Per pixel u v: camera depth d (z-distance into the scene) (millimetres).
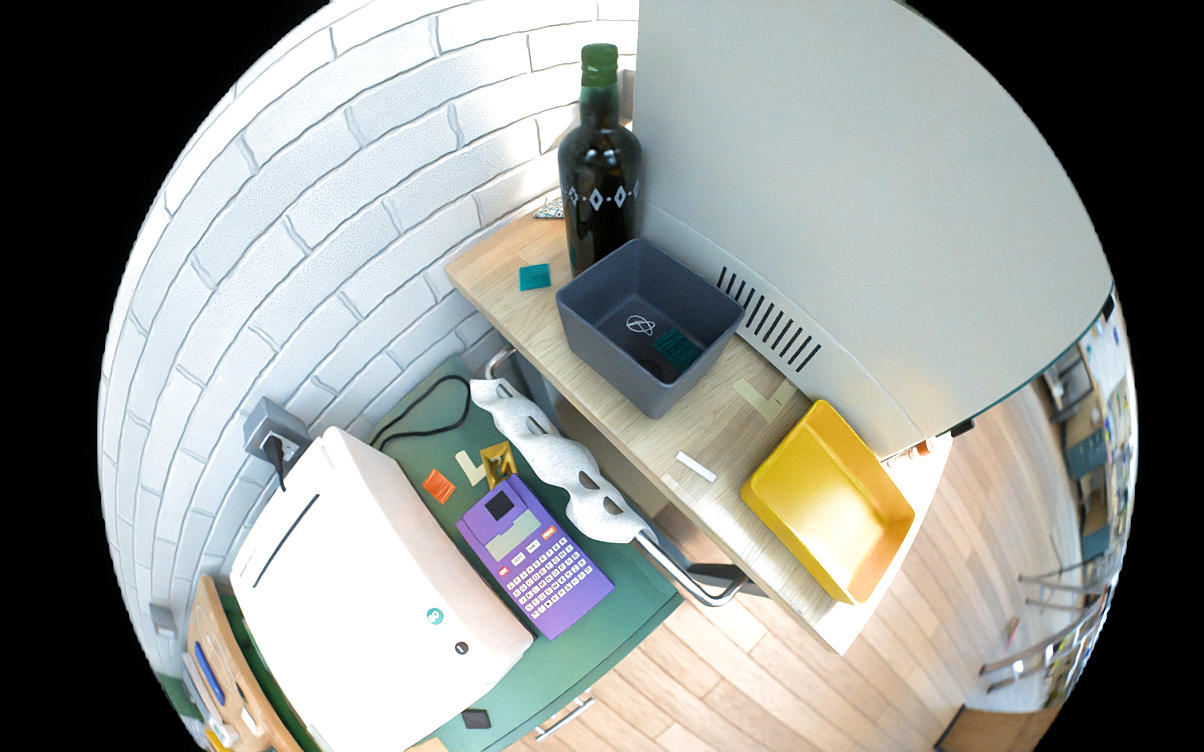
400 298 443
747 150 209
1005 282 109
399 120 228
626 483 1045
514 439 423
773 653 1074
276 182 162
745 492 328
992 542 1164
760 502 308
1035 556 1092
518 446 425
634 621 474
